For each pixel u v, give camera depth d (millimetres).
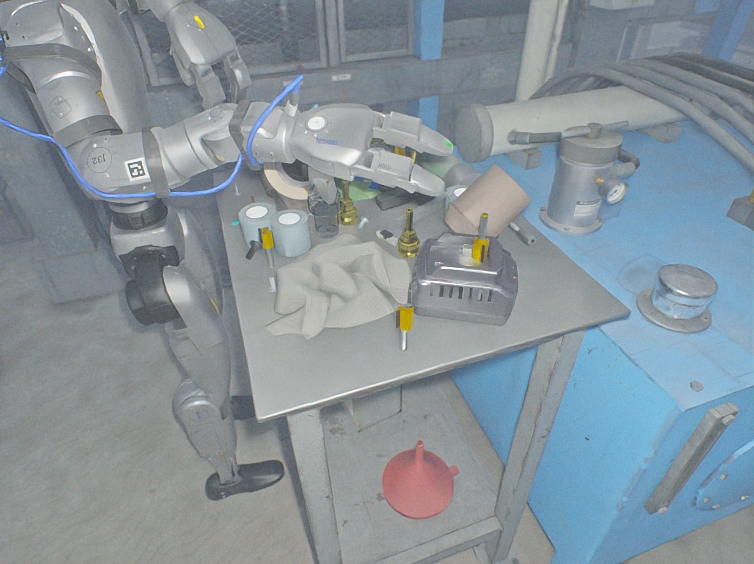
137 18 1481
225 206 847
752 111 1006
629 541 931
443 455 1138
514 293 578
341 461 1130
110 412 1474
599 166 846
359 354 566
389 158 504
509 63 1958
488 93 2080
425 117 1985
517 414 1057
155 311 837
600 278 813
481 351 566
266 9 2495
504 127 1059
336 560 826
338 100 1812
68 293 1873
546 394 732
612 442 770
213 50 703
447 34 2233
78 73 559
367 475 1102
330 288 600
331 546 789
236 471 1223
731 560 1121
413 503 1017
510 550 1138
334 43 1735
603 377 755
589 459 839
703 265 835
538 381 740
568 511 945
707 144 1229
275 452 1356
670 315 717
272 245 676
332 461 1131
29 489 1286
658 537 989
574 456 882
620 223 946
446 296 578
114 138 539
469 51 1928
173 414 1463
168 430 1420
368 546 982
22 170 1572
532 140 1038
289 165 887
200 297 874
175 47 697
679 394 623
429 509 1017
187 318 864
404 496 1024
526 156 1119
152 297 828
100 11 662
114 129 575
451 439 1171
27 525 1213
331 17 1682
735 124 981
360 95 1829
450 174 817
